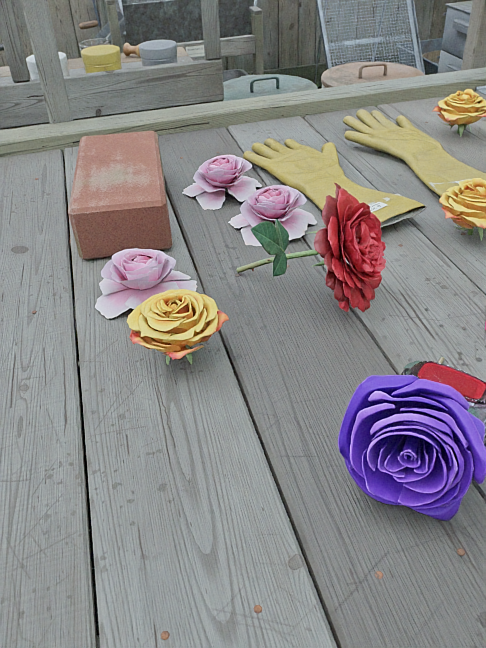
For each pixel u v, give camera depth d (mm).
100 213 697
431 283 665
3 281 709
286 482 464
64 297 677
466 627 373
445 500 405
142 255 657
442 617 378
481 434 397
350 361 570
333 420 512
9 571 417
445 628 373
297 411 522
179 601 394
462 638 368
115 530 438
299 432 503
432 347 580
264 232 613
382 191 851
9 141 1008
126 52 1895
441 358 560
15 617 391
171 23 3139
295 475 469
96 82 1422
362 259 592
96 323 635
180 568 412
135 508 452
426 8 4152
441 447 429
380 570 404
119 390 553
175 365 577
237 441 499
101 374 572
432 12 4179
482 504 441
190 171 931
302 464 477
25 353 602
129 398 545
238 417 520
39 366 586
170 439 504
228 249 742
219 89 1504
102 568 415
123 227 711
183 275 689
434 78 1165
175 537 431
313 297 655
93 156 811
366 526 431
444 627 373
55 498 463
